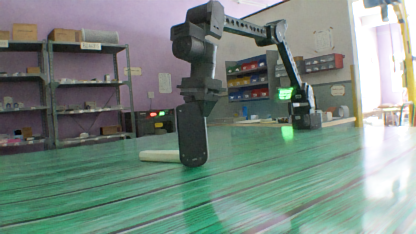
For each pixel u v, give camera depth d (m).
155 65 4.254
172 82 4.419
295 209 0.361
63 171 0.737
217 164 0.670
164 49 4.361
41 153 1.155
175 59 4.472
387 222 0.287
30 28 2.906
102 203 0.448
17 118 3.147
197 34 0.613
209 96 0.623
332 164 0.580
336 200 0.377
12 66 3.130
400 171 0.469
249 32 0.851
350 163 0.574
